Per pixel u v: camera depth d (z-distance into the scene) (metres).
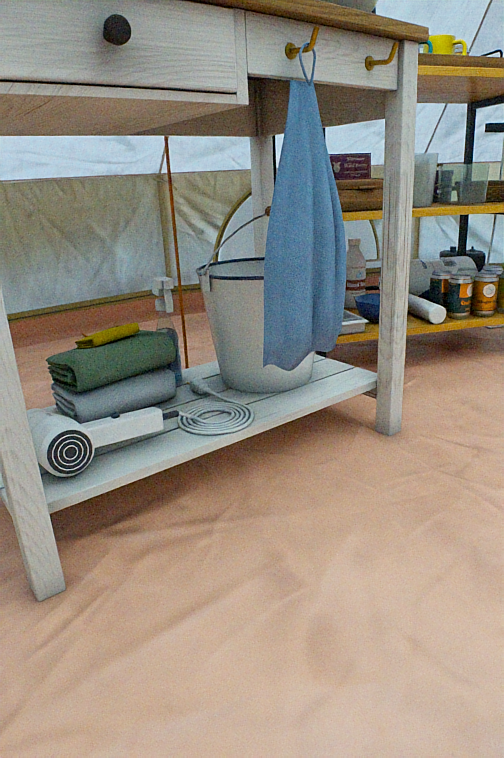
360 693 0.551
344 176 1.534
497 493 0.887
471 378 1.403
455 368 1.481
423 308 1.466
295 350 0.820
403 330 1.045
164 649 0.619
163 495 0.937
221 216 2.201
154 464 0.809
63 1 0.542
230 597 0.695
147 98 0.631
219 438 0.879
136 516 0.880
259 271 1.194
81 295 2.019
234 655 0.606
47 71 0.551
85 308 2.039
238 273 1.184
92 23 0.565
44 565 0.689
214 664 0.596
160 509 0.896
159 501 0.919
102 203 1.973
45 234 1.883
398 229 0.962
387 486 0.928
